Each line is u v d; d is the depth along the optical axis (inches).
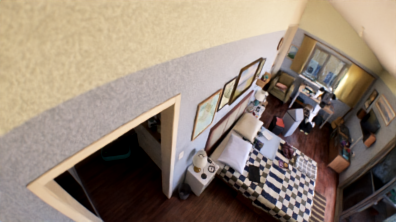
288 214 79.98
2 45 9.36
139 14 22.67
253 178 94.05
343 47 150.97
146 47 27.37
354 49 142.54
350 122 163.17
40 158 19.01
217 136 105.85
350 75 155.46
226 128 116.00
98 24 18.42
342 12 120.97
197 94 53.74
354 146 129.65
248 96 119.50
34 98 15.32
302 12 156.94
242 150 103.42
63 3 13.35
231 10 42.67
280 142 122.58
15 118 13.68
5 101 11.79
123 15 20.66
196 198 100.53
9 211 12.88
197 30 36.12
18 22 9.97
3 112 11.90
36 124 16.76
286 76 206.30
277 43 119.94
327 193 116.84
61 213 27.19
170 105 46.39
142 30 24.77
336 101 180.34
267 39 89.35
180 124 55.07
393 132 78.57
